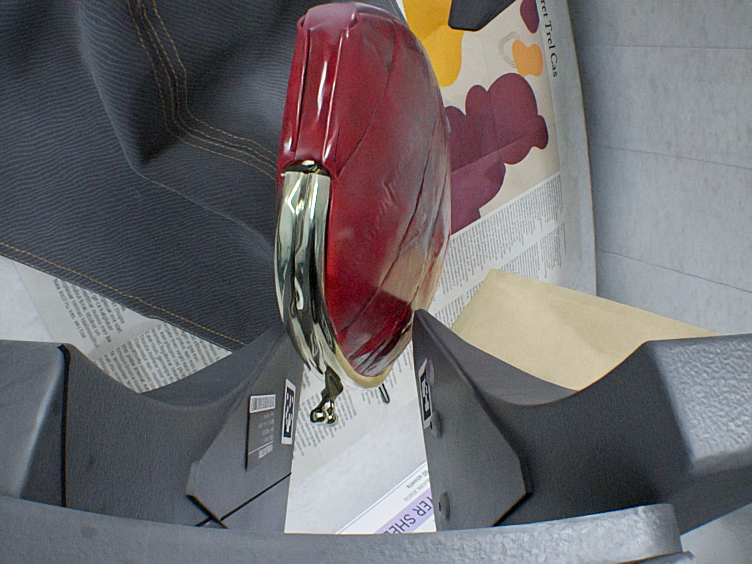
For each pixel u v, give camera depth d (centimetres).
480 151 35.2
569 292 33.6
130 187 21.6
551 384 7.8
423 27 29.5
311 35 9.2
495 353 34.7
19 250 19.0
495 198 37.5
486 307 37.1
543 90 38.1
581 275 48.7
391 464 38.0
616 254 50.8
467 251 36.9
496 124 35.6
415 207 11.8
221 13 19.2
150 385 24.8
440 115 12.9
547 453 5.0
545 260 43.7
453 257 36.2
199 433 5.9
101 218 21.1
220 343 26.5
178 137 20.1
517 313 35.3
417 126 11.0
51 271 20.2
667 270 46.1
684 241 43.2
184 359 25.7
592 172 48.5
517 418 6.0
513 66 35.3
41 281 20.2
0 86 16.4
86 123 19.6
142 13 16.4
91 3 14.4
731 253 39.3
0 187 17.9
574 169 43.4
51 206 19.5
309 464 32.8
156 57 17.1
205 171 19.5
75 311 21.6
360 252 10.5
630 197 46.1
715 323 43.6
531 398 6.7
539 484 5.2
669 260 45.5
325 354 11.3
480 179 35.9
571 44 39.3
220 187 19.5
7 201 18.2
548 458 5.0
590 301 32.3
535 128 38.5
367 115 9.6
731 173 36.0
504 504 6.2
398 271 12.0
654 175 42.7
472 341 36.2
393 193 10.8
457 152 33.9
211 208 19.5
